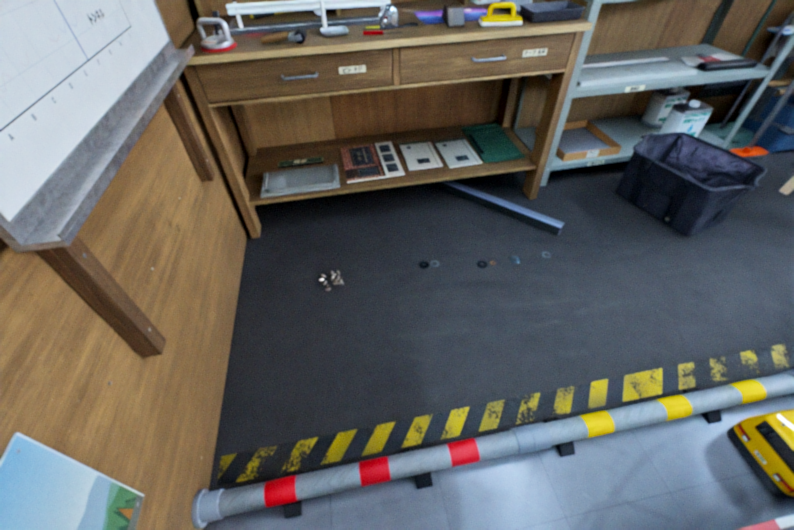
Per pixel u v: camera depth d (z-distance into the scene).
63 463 0.574
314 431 1.139
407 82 1.407
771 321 1.373
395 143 2.022
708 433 1.103
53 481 0.552
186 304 1.069
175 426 0.914
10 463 0.493
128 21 0.875
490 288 1.523
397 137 2.070
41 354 0.571
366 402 1.199
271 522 0.978
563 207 1.888
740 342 1.315
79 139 0.647
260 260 1.677
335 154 1.956
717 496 0.991
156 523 0.785
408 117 2.080
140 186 0.922
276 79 1.316
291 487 0.967
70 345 0.630
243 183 1.642
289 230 1.820
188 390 1.005
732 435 1.072
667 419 1.086
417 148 1.966
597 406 1.169
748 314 1.398
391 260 1.654
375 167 1.844
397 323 1.413
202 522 0.940
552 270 1.584
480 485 1.024
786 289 1.477
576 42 1.419
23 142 0.530
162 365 0.898
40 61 0.585
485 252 1.673
